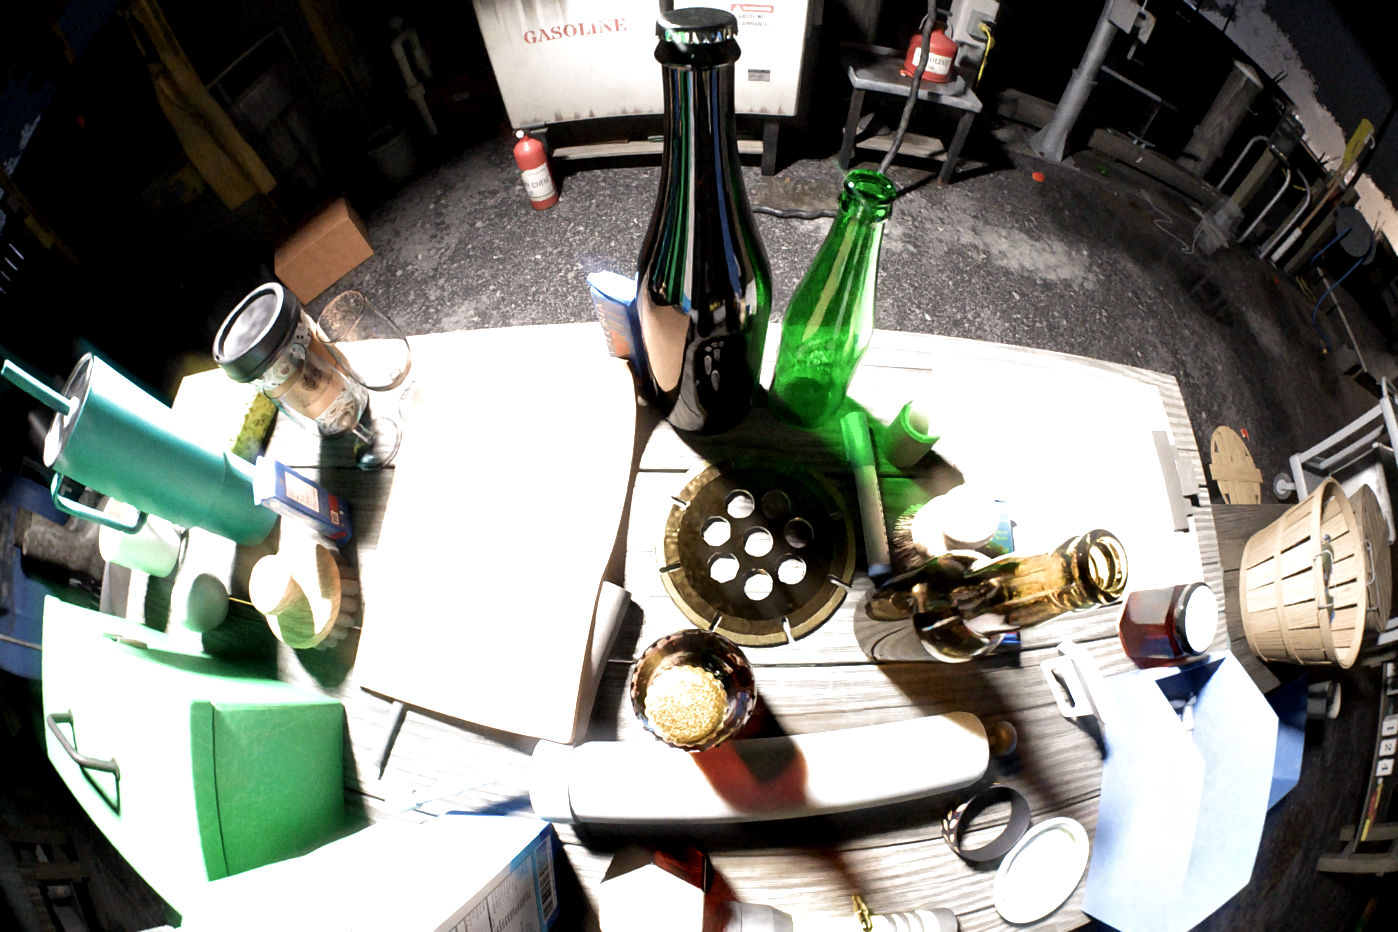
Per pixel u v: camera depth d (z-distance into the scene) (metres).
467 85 1.724
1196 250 1.645
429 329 1.480
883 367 0.413
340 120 1.815
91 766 0.121
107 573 0.778
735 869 0.289
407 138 1.665
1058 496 0.364
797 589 0.350
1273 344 1.447
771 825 0.299
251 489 0.345
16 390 1.363
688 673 0.161
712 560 0.364
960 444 0.382
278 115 1.361
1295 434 1.259
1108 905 0.209
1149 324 1.441
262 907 0.099
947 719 0.283
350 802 0.301
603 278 0.310
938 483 0.377
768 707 0.328
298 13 1.077
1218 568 0.333
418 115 1.861
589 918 0.275
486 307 1.494
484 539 0.369
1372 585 0.349
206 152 0.970
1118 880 0.213
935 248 1.534
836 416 0.399
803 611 0.345
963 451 0.380
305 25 1.164
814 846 0.291
